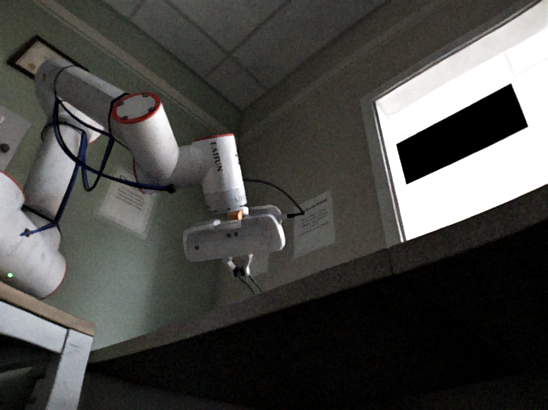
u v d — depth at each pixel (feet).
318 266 4.471
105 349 2.277
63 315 1.187
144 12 6.692
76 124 2.595
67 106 2.573
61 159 2.379
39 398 1.073
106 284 4.513
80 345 1.199
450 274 1.074
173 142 1.995
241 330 1.562
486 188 10.556
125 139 1.857
